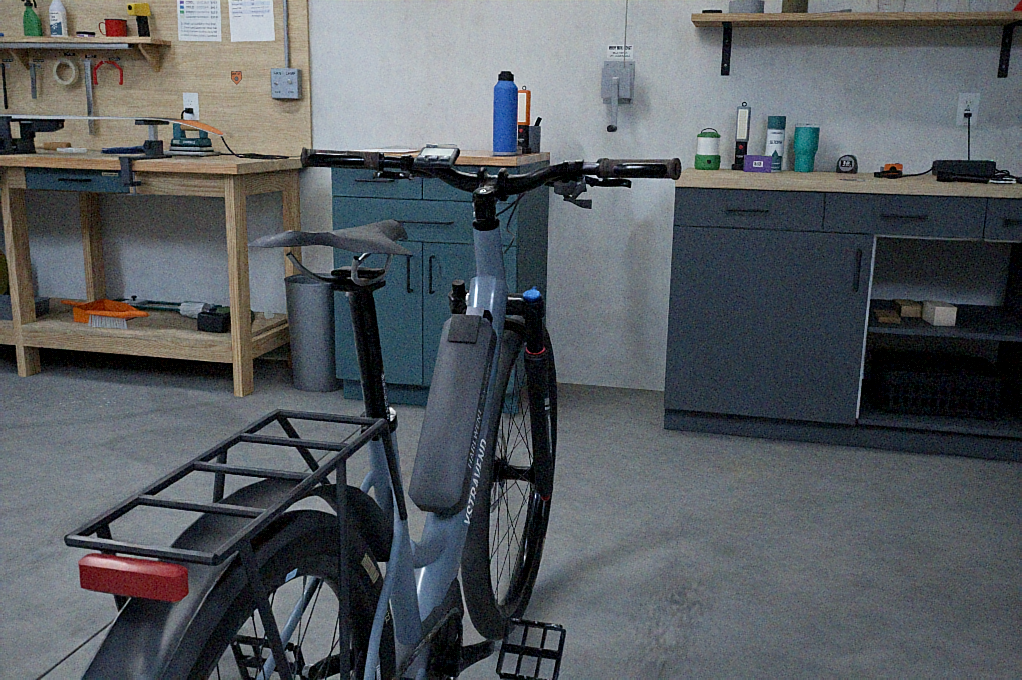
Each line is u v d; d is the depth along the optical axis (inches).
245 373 150.03
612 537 102.40
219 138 165.59
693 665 78.83
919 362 140.56
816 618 86.63
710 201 127.09
